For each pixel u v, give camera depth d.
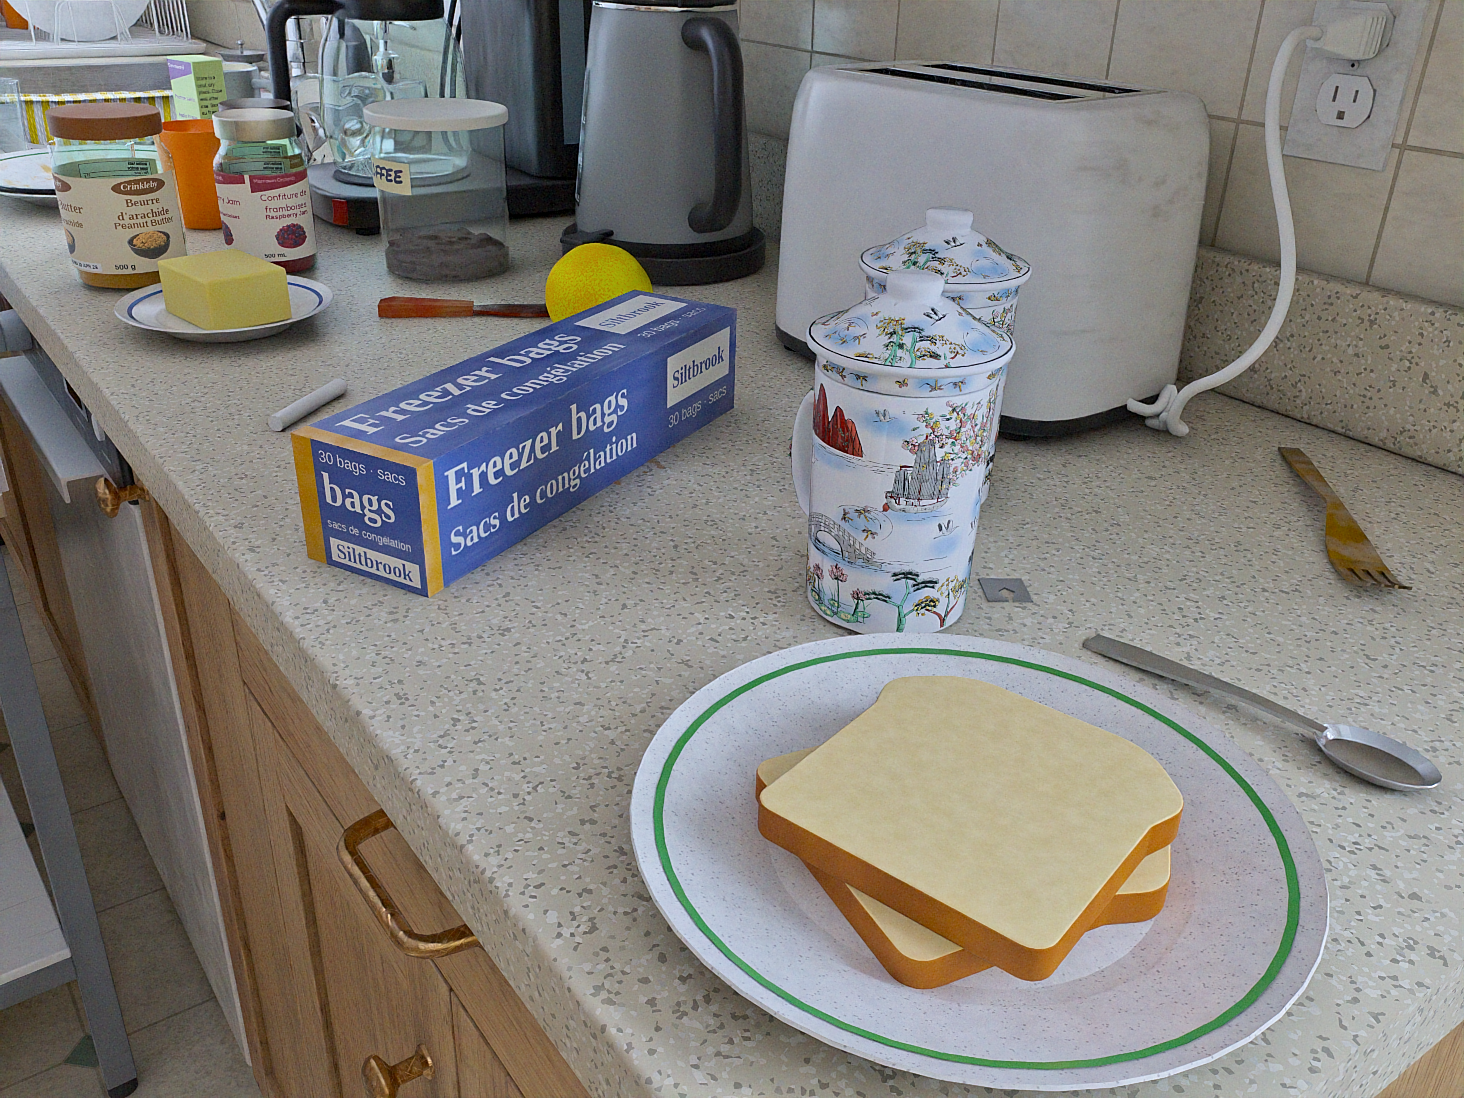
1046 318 0.727
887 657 0.513
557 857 0.427
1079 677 0.501
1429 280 0.742
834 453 0.531
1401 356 0.749
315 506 0.594
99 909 1.659
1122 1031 0.349
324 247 1.136
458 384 0.646
